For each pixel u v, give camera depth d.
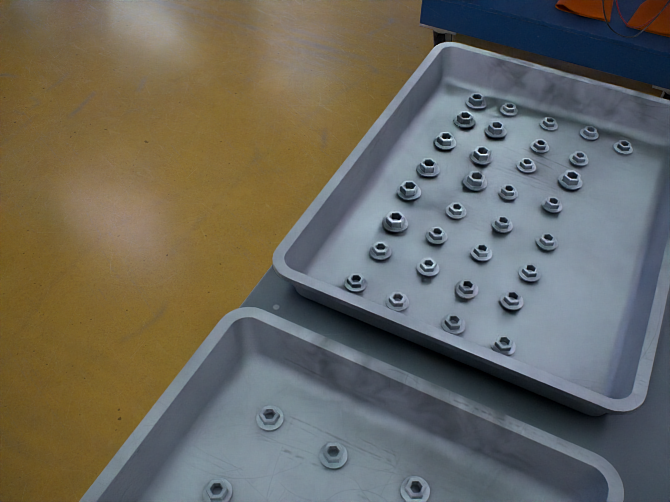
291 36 2.065
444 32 1.862
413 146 0.541
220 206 1.538
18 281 1.377
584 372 0.396
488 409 0.342
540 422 0.375
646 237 0.470
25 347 1.266
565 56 1.717
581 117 0.567
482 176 0.503
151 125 1.746
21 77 1.896
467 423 0.346
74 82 1.881
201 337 1.287
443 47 0.585
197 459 0.356
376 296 0.434
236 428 0.369
